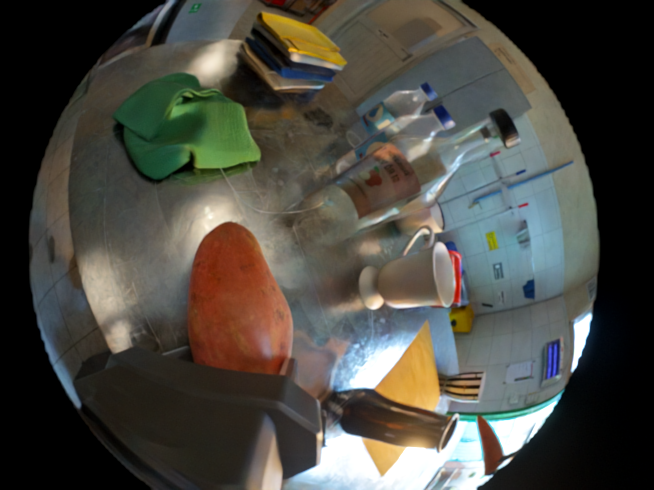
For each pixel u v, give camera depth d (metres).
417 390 0.348
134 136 0.135
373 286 0.295
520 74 0.401
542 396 0.391
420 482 1.508
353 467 0.211
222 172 0.217
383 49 1.437
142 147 0.142
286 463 0.053
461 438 2.578
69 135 0.348
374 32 1.334
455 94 0.954
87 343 0.416
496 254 1.561
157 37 0.651
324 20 1.463
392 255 0.376
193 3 0.336
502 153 1.156
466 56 0.681
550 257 1.032
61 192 0.387
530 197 1.084
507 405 0.689
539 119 0.634
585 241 0.504
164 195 0.172
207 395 0.057
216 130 0.183
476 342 1.580
